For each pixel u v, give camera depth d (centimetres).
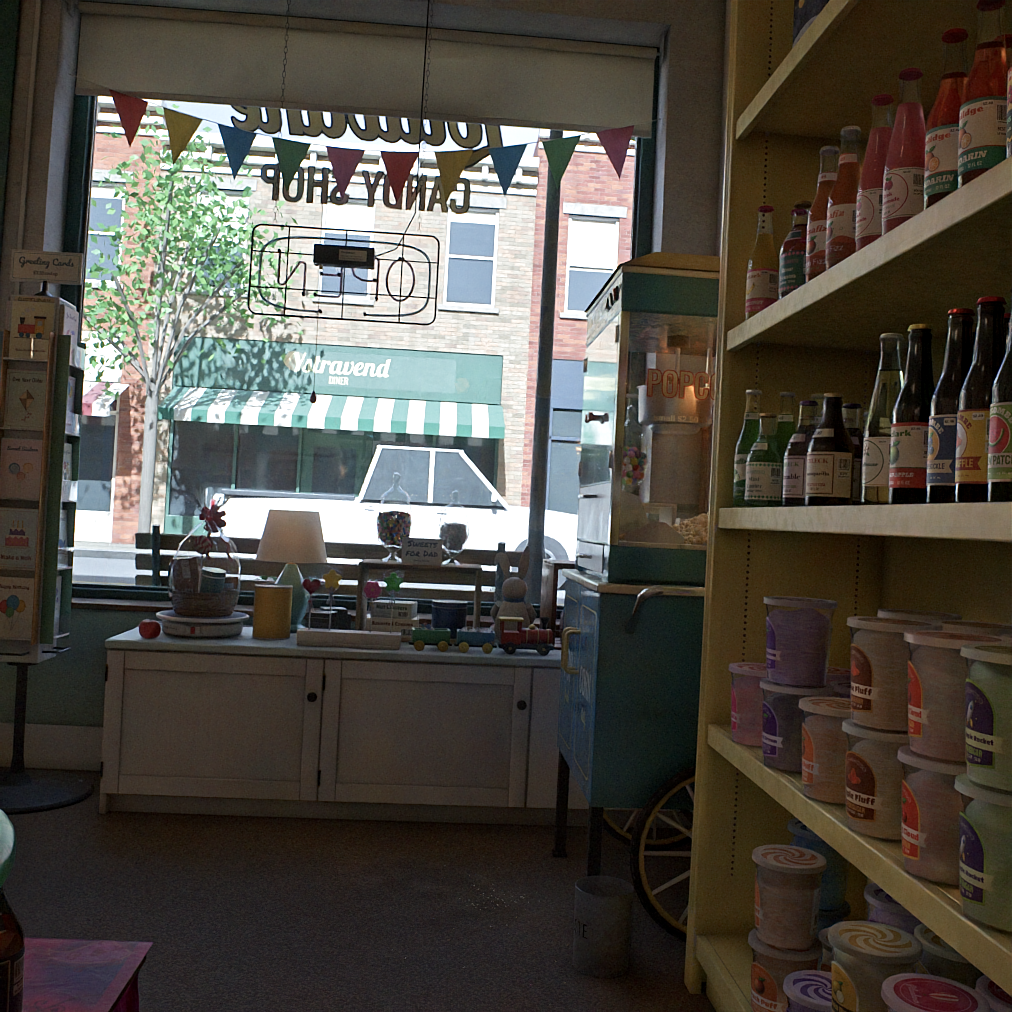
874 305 164.4
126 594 362.2
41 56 344.7
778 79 177.7
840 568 204.2
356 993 193.7
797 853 167.9
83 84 355.4
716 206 362.5
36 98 344.4
